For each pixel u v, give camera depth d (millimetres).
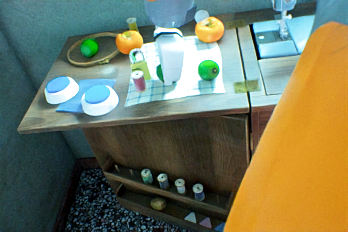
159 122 873
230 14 1044
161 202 1137
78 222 1483
